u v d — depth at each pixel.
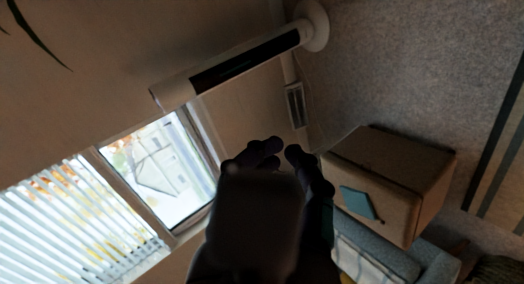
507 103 0.796
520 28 0.684
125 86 1.069
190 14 1.117
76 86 0.967
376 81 1.156
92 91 1.004
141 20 1.014
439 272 1.112
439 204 1.112
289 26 1.170
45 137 0.968
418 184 0.917
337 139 1.651
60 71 0.921
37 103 0.916
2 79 0.839
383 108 1.208
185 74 0.957
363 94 1.261
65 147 1.020
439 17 0.821
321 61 1.373
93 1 0.903
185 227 1.684
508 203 0.969
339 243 1.401
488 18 0.726
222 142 1.473
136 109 1.130
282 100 1.662
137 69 1.072
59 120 0.974
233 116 1.470
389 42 1.004
